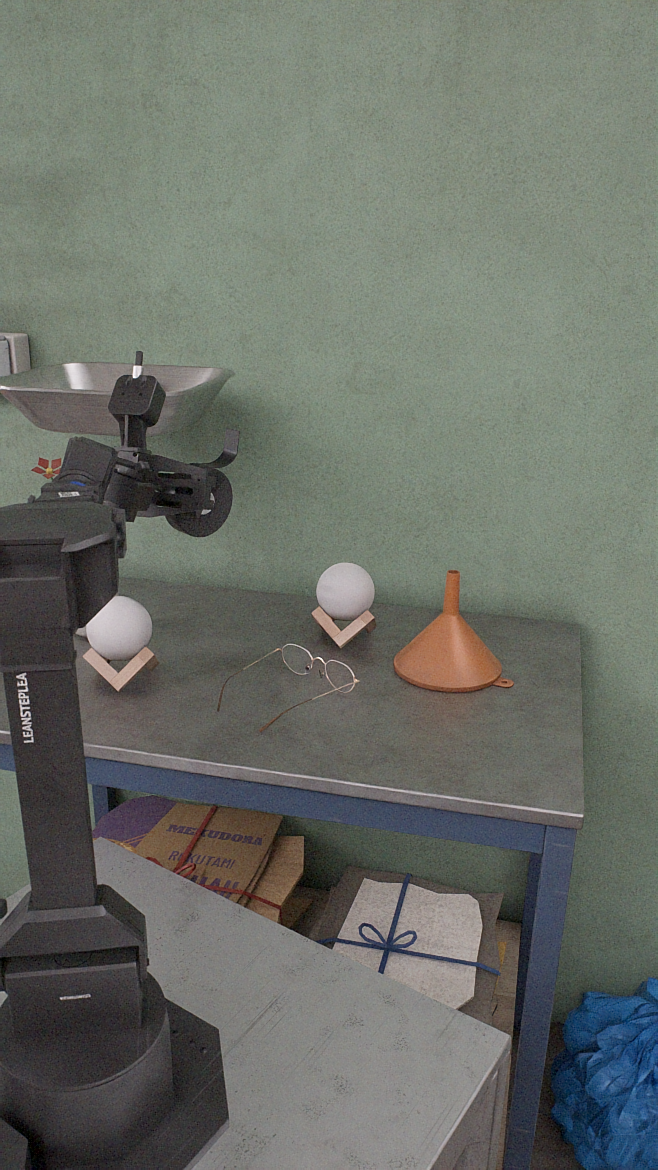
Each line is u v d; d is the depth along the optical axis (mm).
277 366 1346
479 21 1137
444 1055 742
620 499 1295
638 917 1513
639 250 1182
